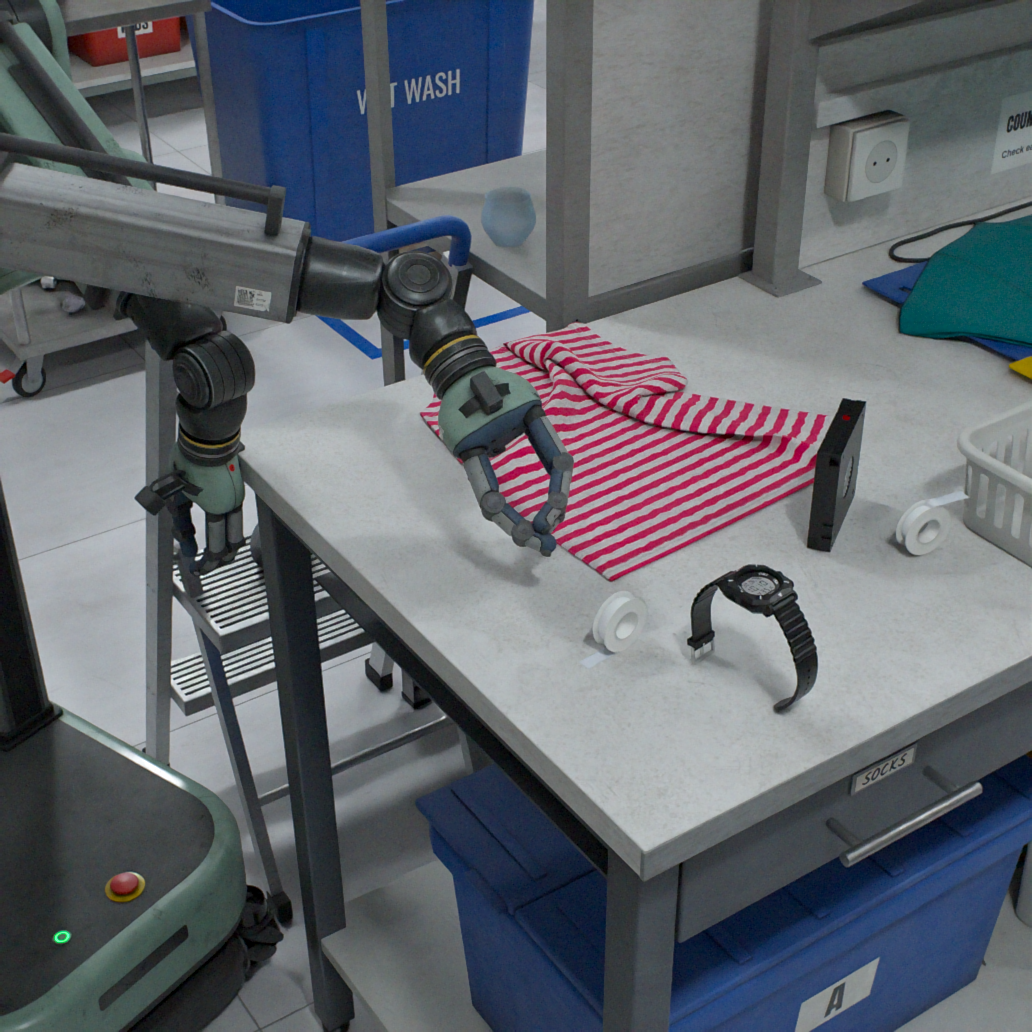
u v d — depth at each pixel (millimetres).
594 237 1829
